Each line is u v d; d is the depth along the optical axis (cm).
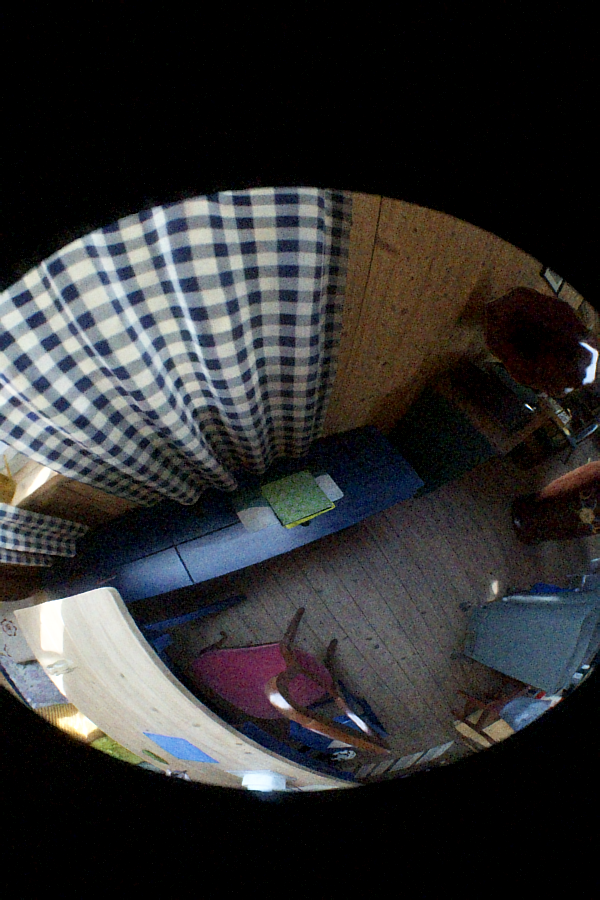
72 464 28.9
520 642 39.7
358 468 83.7
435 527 118.3
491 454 62.3
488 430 59.0
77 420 19.8
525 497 114.5
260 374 33.1
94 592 36.7
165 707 22.7
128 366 16.8
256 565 110.7
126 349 14.7
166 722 18.9
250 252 9.4
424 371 65.0
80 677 21.7
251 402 35.1
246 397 32.9
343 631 95.0
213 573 67.8
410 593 102.8
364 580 107.1
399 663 82.9
